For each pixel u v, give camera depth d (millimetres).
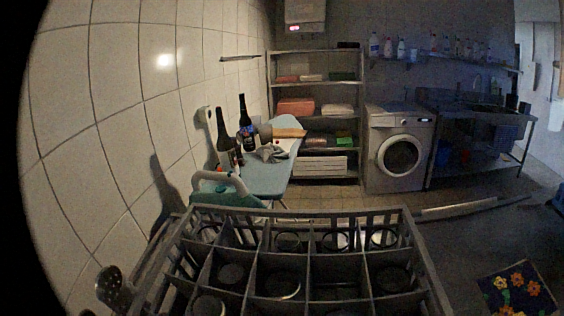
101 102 242
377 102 2182
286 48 2024
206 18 702
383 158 1893
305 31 1693
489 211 572
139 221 362
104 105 255
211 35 781
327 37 2016
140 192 392
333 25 1968
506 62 2044
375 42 1896
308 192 2135
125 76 321
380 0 1881
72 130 147
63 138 118
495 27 2003
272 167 862
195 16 614
